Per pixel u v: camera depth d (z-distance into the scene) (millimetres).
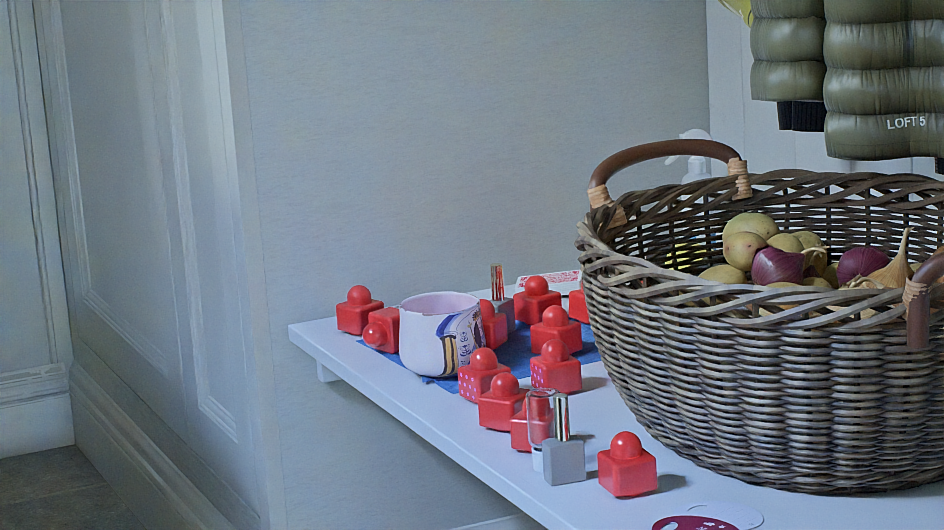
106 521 3394
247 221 2650
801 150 2693
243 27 2595
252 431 2758
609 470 2026
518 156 2791
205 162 2807
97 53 3281
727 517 1965
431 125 2729
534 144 2797
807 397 1927
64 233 3672
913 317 1865
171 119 2888
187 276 2944
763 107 2762
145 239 3185
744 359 1939
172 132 2897
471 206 2777
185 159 2890
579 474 2080
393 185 2724
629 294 2038
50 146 3663
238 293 2717
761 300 1909
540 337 2476
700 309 1957
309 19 2629
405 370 2478
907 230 2071
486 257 2802
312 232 2690
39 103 3644
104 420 3528
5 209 3658
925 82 2227
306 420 2742
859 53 2222
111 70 3213
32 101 3638
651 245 2330
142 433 3347
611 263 2061
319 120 2662
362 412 2773
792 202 2377
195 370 2985
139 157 3138
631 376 2089
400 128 2711
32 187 3670
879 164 2535
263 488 2752
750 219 2305
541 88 2784
